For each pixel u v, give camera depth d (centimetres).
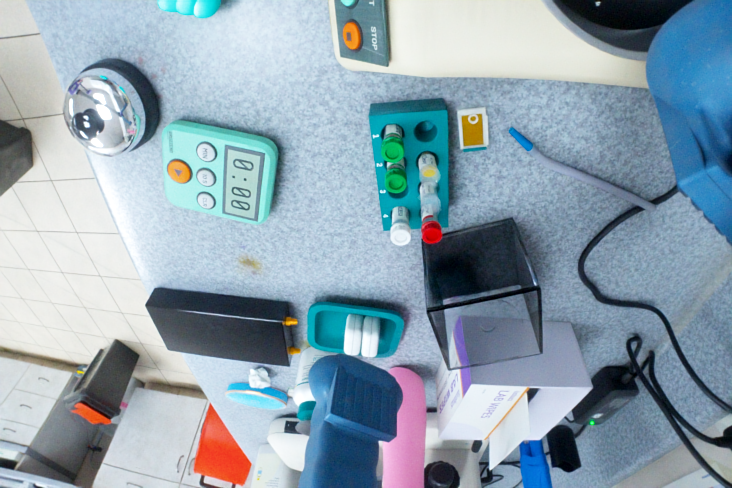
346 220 29.6
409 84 22.3
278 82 22.7
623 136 22.7
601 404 39.8
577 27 12.1
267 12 19.7
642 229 27.6
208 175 25.4
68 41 20.5
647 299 32.9
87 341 224.4
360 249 31.5
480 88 22.0
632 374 38.0
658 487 37.0
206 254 33.2
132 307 191.1
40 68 104.3
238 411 55.2
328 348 38.5
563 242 29.3
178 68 22.1
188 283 36.1
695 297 32.2
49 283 186.0
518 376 30.7
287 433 50.8
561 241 29.2
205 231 31.4
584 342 37.9
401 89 22.5
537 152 23.4
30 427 202.7
